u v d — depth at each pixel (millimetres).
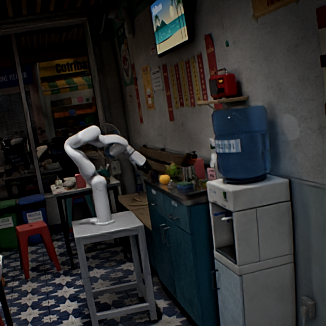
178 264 2758
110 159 5164
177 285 2884
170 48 3088
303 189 1975
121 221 2881
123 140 2956
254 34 2083
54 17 4961
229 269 2233
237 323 2247
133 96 4838
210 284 2492
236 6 2182
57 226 5593
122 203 4498
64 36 6341
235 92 2349
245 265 2118
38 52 6713
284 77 1924
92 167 2783
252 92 2252
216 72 2485
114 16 4172
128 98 5096
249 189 2031
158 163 4187
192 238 2409
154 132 4311
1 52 6450
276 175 2189
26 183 8944
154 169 4379
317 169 1837
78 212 5610
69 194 3986
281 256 2146
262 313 2198
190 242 2422
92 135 2749
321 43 1588
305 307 2088
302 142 1906
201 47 2755
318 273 1979
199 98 2988
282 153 2097
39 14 4736
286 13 1776
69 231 5275
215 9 2426
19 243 4323
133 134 5234
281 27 1842
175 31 2908
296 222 2094
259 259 2125
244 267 2118
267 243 2112
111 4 4908
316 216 1912
